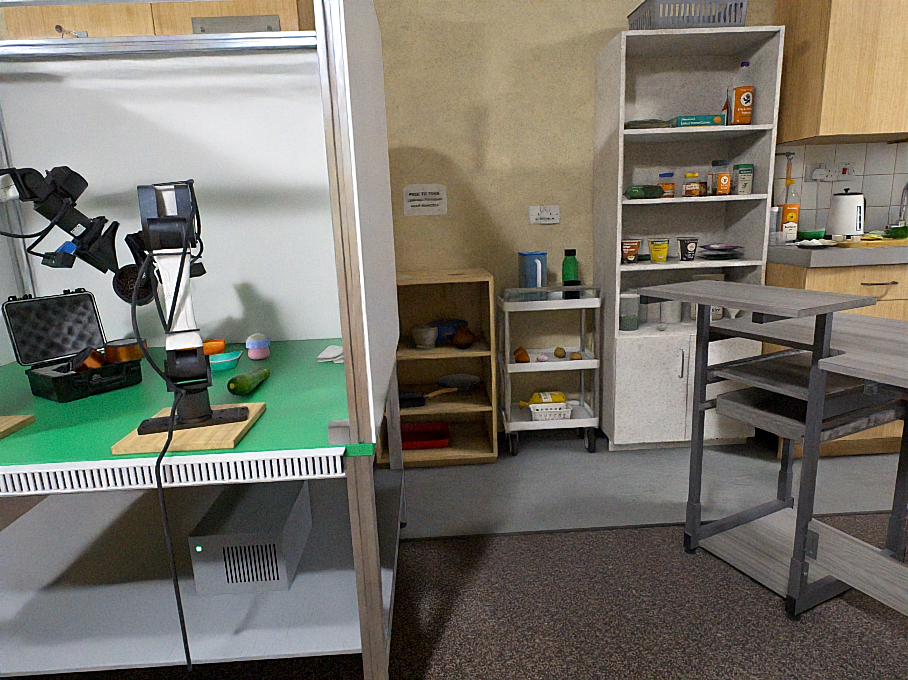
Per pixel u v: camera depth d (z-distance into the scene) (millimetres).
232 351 1850
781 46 2292
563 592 1709
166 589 1424
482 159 2700
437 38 2578
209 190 1867
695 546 1874
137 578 1473
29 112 1792
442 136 2670
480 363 2884
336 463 1019
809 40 2389
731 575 1755
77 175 1315
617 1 2575
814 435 1436
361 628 1139
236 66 1790
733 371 1723
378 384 1147
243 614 1321
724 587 1701
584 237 2799
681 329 2582
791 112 2528
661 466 2510
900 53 2303
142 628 1289
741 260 2515
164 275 1100
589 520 2099
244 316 1961
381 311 1303
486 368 2705
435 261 2795
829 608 1596
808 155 2751
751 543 1843
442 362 2875
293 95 1815
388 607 1324
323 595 1376
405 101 2630
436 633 1563
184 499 1889
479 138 2679
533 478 2448
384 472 2027
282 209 1890
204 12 1981
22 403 1381
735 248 2559
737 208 2658
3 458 1047
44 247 1883
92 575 1494
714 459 2557
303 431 1119
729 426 2621
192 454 1034
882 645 1456
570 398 2978
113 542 1648
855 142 2718
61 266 1294
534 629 1563
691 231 2783
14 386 1538
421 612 1649
